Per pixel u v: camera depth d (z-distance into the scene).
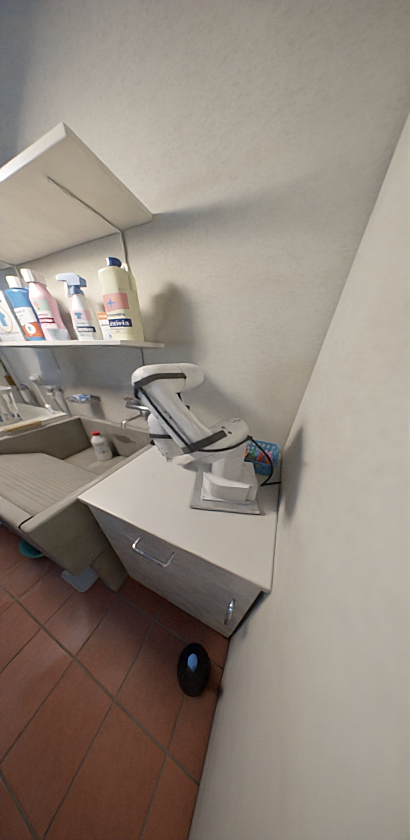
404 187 0.216
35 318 0.695
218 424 0.358
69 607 0.751
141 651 0.643
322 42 0.287
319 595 0.146
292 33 0.293
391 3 0.255
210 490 0.454
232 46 0.319
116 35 0.363
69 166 0.352
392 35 0.265
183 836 0.397
